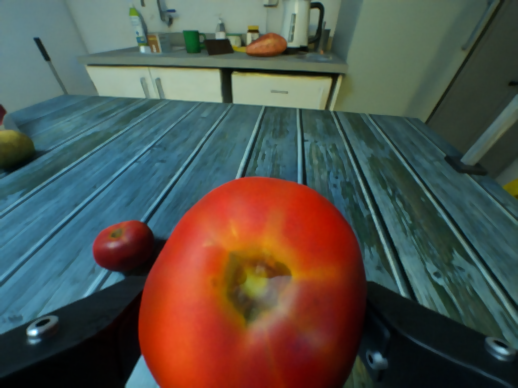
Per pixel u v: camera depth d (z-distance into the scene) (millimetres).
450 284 229
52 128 545
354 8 789
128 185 358
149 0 1152
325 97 888
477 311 207
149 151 451
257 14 1130
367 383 165
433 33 730
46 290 217
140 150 454
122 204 322
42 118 602
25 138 396
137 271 237
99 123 571
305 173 395
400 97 904
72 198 330
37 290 216
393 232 287
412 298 218
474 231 290
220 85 907
